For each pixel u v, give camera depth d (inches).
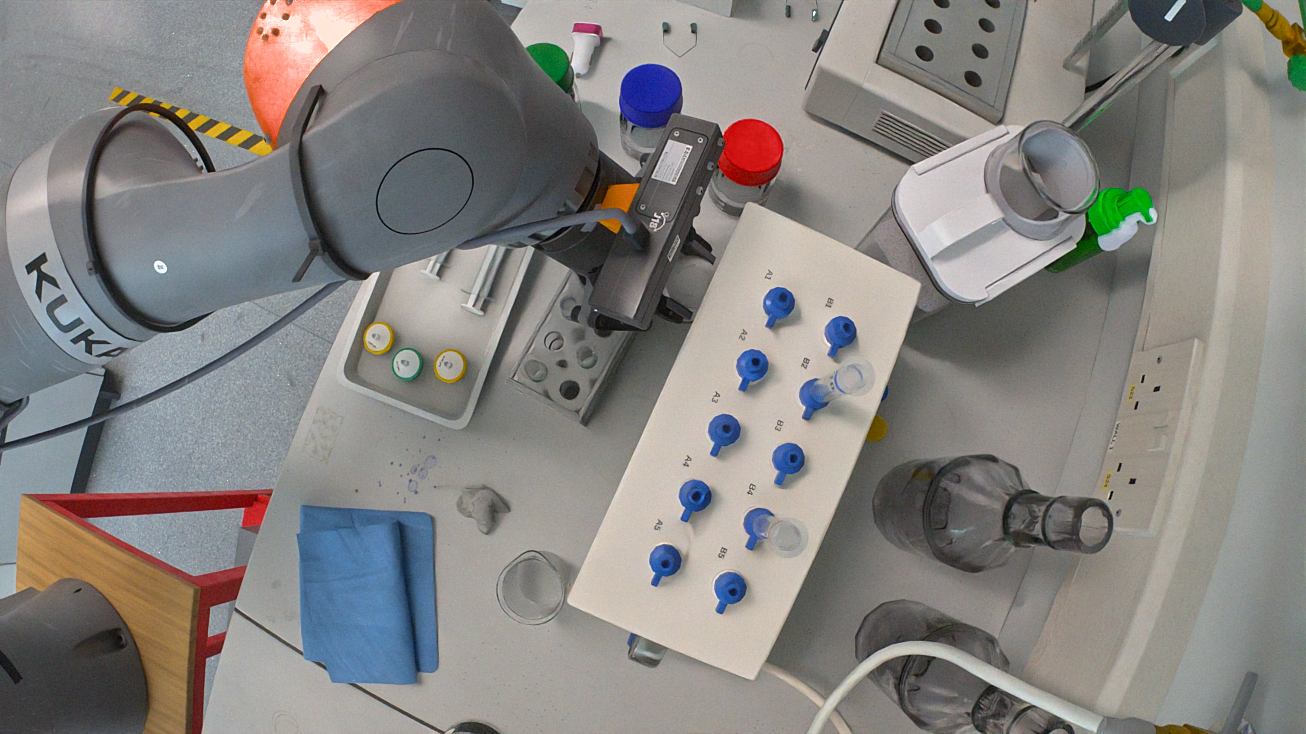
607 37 25.72
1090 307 24.64
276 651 23.20
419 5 10.13
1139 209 18.36
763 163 20.89
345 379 23.57
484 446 24.05
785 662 23.28
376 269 11.99
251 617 23.34
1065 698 15.00
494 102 10.55
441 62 9.89
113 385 59.88
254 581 23.48
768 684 23.20
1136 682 13.23
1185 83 18.32
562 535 23.75
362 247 11.01
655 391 24.26
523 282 24.65
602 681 23.21
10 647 18.43
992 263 17.13
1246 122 14.90
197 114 63.06
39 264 9.12
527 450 24.04
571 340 22.04
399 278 24.57
